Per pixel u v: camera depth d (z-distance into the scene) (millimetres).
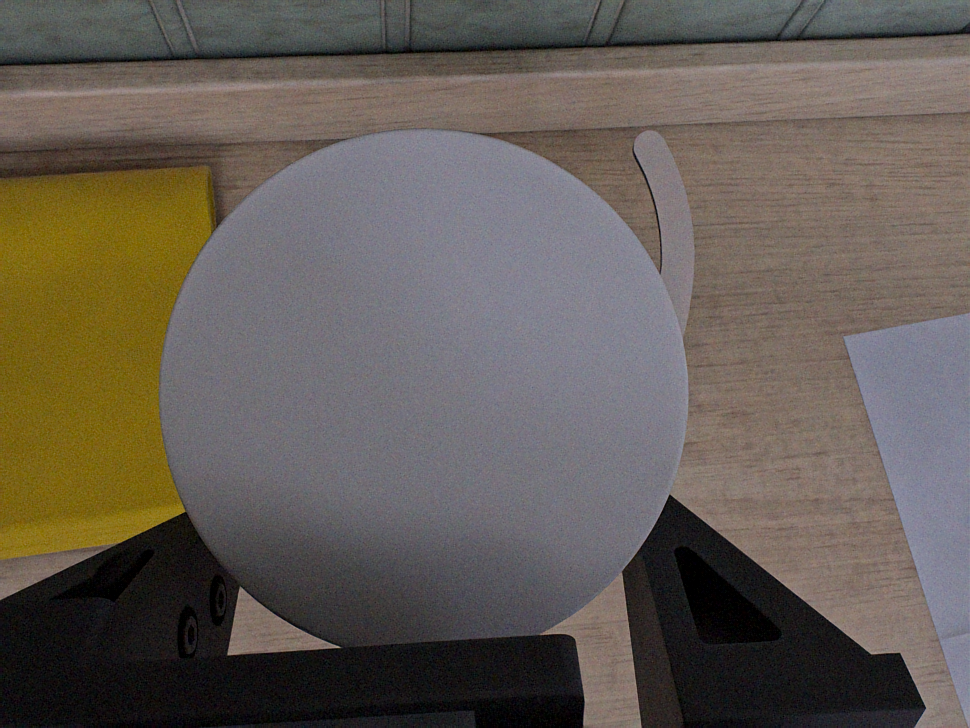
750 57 395
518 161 121
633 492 122
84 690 92
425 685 90
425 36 376
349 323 122
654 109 421
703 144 439
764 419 406
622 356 122
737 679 115
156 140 407
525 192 121
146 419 370
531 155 121
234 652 362
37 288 380
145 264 384
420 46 383
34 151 408
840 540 395
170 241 384
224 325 122
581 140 434
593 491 122
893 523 399
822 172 441
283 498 123
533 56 386
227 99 379
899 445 408
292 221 122
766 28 394
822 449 405
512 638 94
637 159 283
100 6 338
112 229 380
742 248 427
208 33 361
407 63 380
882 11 389
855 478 403
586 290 121
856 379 415
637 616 141
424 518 123
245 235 122
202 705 90
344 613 123
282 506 123
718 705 112
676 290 282
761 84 408
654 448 122
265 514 123
